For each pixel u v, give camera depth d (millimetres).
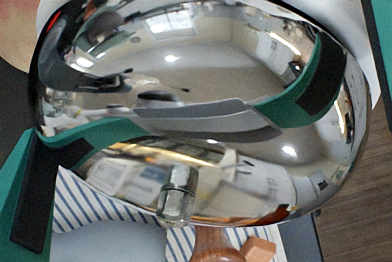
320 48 104
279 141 103
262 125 101
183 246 488
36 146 143
